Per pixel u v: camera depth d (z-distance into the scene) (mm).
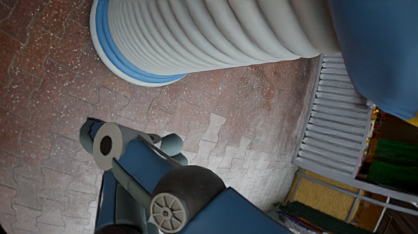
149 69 535
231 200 55
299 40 182
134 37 374
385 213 1971
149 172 68
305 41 188
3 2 326
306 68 2155
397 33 59
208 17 218
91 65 633
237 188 1385
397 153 1297
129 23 360
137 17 315
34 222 361
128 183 64
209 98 1089
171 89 911
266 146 1623
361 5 70
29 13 419
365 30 74
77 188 563
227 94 1192
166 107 897
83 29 594
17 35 394
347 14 80
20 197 348
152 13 273
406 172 1097
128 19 357
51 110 513
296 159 2134
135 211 69
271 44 205
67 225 484
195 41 260
